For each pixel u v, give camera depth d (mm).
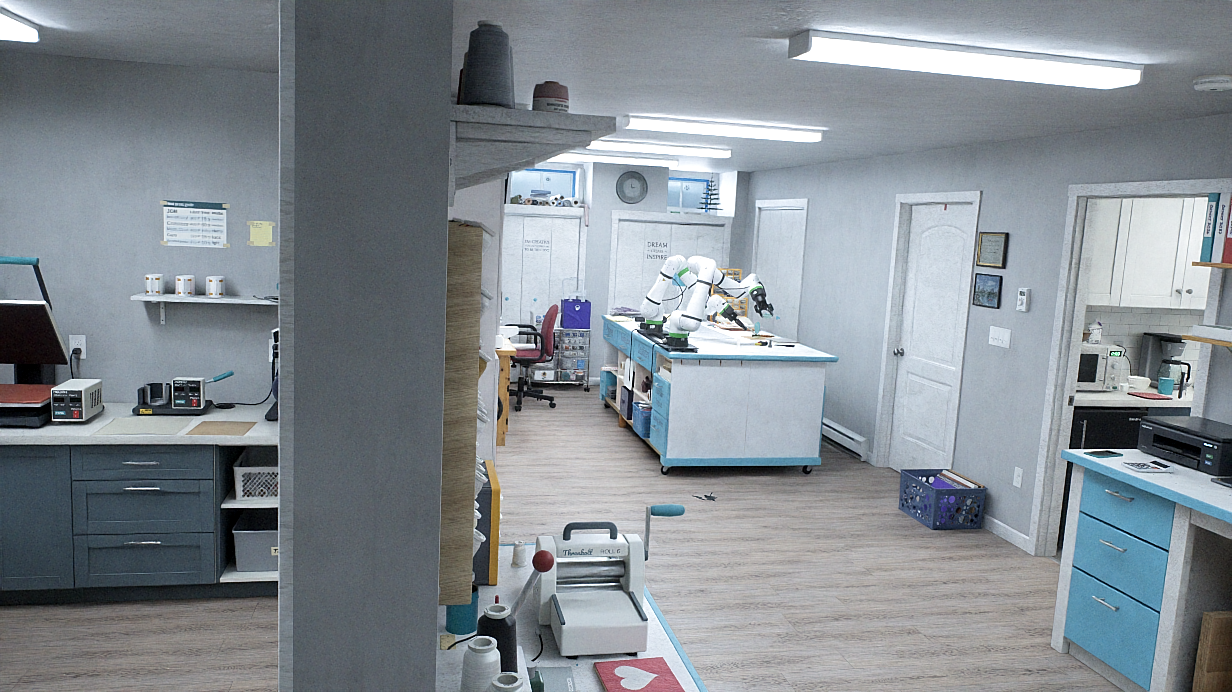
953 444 6075
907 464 6816
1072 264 5030
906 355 6863
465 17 2925
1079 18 2520
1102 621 3782
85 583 3919
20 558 3857
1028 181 5403
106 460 3873
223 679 3430
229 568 4174
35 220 4266
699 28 2904
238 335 4530
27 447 3793
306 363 715
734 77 3811
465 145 1146
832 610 4352
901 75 3555
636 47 3273
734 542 5222
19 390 4024
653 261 9951
